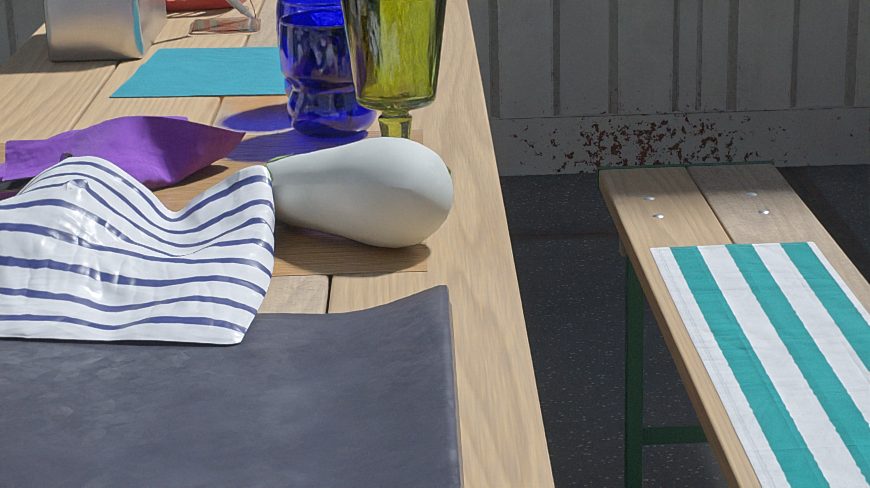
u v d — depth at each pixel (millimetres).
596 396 2857
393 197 1152
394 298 1105
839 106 4070
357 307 1092
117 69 1771
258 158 1429
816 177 4012
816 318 1870
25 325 1053
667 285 1983
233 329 1040
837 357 1765
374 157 1163
